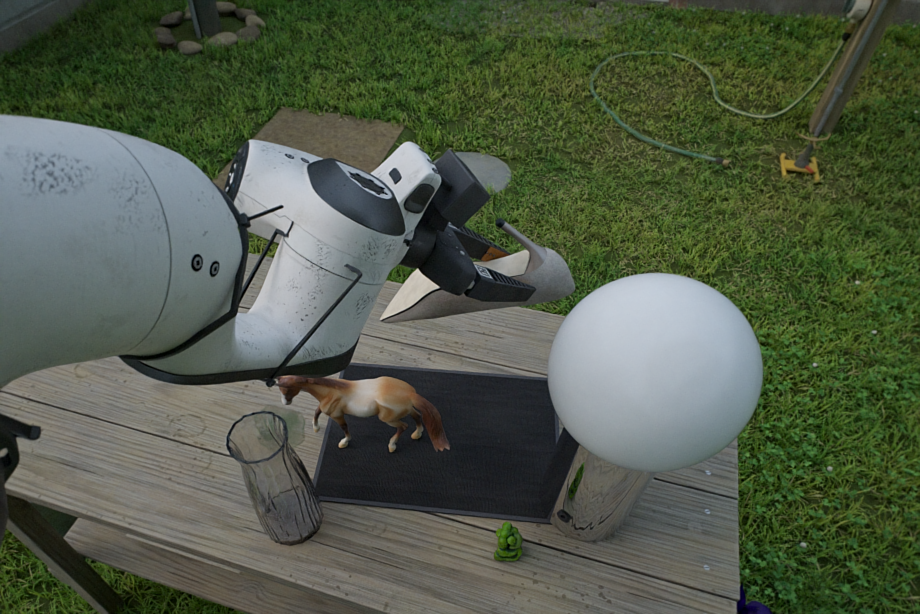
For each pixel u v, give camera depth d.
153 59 3.575
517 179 2.725
